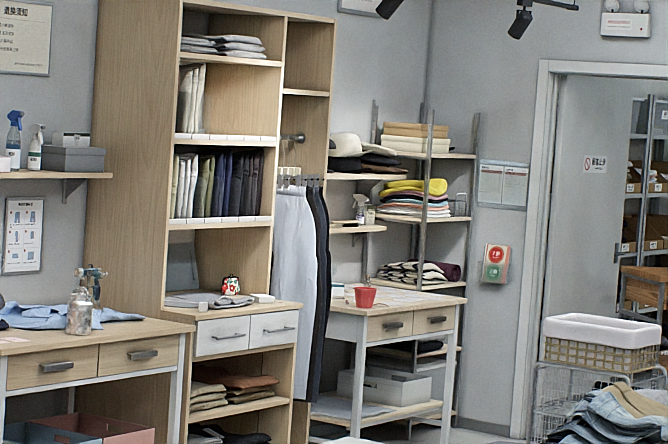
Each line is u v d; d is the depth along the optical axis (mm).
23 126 6867
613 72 8911
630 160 12050
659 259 12645
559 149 9248
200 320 6957
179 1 6928
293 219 7836
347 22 8818
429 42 9549
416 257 9625
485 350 9388
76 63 7097
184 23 7666
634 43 8856
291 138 7943
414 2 9371
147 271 7052
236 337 7174
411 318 8363
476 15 9377
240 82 7716
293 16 7623
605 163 9705
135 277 7090
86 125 7187
